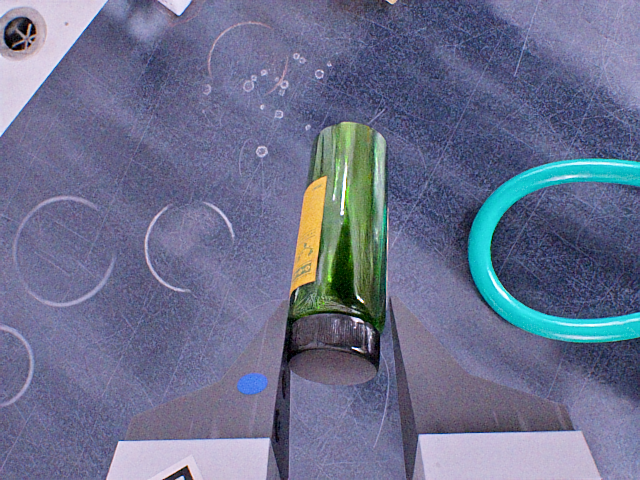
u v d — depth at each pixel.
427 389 0.129
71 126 0.390
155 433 0.124
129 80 0.388
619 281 0.334
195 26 0.385
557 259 0.340
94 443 0.368
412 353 0.143
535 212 0.344
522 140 0.349
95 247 0.380
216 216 0.370
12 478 0.373
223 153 0.374
